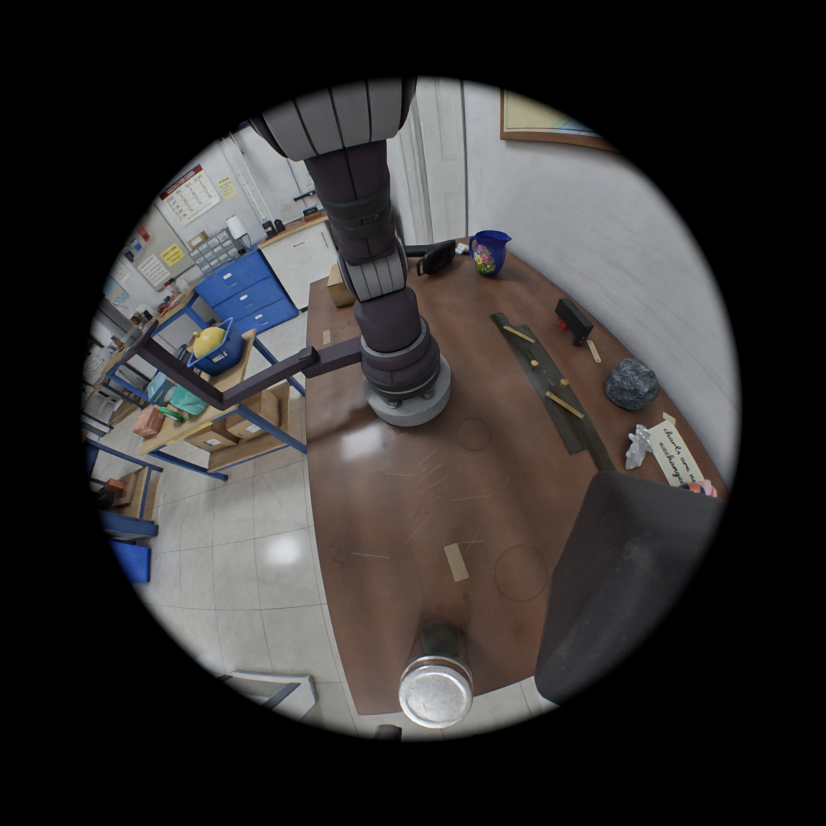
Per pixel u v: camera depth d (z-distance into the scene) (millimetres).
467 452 355
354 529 319
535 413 368
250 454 1248
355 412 430
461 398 408
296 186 1530
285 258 1763
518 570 255
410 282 648
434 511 317
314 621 887
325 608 922
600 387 369
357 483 357
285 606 935
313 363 340
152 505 1377
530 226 546
